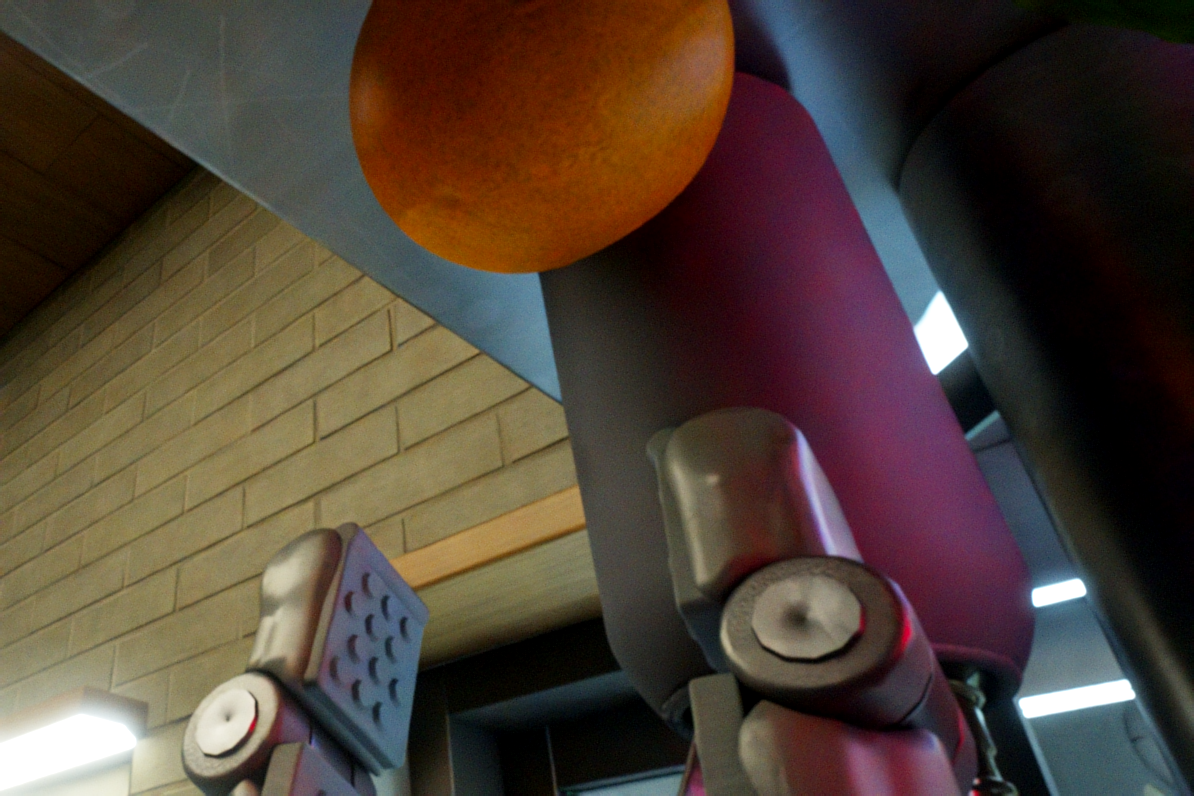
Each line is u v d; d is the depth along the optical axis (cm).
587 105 16.4
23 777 105.3
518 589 62.0
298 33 23.6
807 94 24.7
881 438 16.9
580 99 16.4
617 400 19.9
